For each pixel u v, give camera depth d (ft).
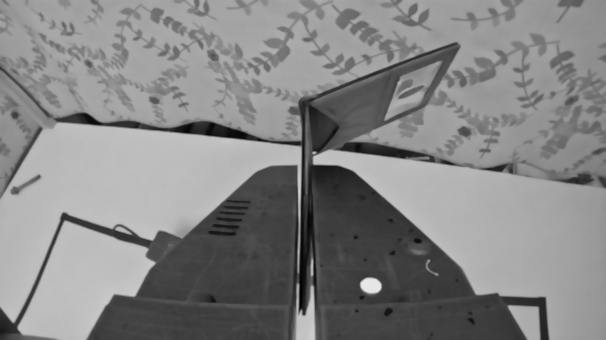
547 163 1.219
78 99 1.626
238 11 0.923
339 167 0.380
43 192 1.475
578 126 0.990
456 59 0.932
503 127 1.059
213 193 1.374
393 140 1.376
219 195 1.366
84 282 1.189
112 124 5.058
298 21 0.914
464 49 0.889
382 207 0.298
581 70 0.783
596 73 0.791
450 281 0.204
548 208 1.168
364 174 1.355
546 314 0.945
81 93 1.475
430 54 0.386
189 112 1.542
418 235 0.256
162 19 1.050
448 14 0.804
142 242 1.271
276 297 0.199
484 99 1.002
